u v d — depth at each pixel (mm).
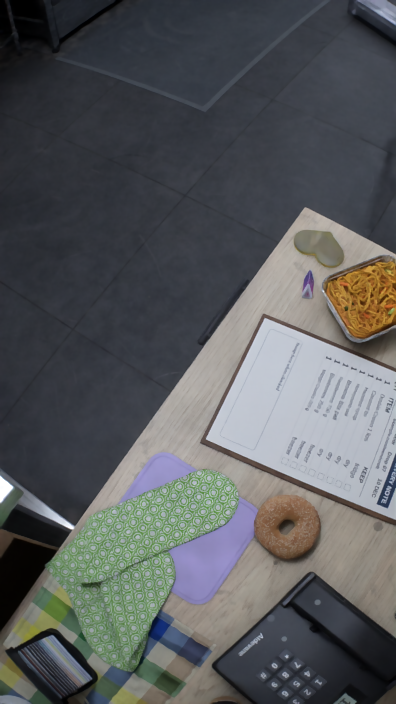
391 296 853
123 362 1679
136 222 1883
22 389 1647
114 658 683
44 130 2085
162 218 1888
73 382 1655
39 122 2107
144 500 776
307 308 899
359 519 764
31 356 1691
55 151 2033
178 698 662
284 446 806
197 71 2206
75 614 712
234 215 1888
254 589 728
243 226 1869
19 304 1764
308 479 785
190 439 816
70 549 748
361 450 801
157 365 1674
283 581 731
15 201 1938
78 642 694
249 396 837
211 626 707
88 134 2064
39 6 2124
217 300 1758
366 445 803
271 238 1849
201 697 662
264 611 715
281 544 731
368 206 1902
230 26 2354
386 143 2030
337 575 732
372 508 766
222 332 884
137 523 763
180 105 2118
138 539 753
